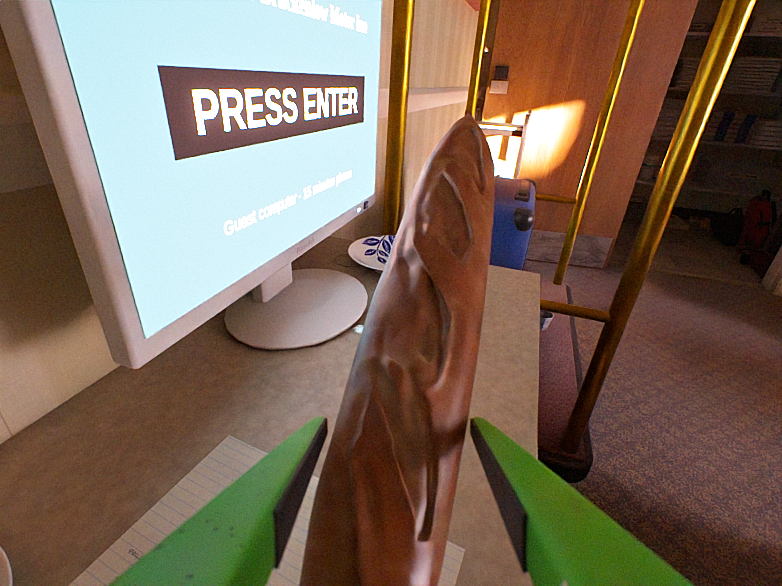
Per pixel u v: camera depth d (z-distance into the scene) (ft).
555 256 8.447
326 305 1.711
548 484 0.341
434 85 4.636
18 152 0.948
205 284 1.129
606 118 4.708
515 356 1.544
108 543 0.874
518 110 7.373
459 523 0.951
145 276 0.935
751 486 3.937
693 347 6.030
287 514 0.334
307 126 1.468
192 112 0.968
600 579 0.231
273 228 1.393
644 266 2.368
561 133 7.404
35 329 1.111
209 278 1.140
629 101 6.981
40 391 1.156
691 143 2.049
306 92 1.418
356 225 3.207
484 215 0.712
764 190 9.835
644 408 4.819
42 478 1.001
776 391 5.227
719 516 3.639
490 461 0.405
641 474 3.990
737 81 9.639
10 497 0.954
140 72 0.826
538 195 5.340
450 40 4.931
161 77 0.872
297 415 1.223
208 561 0.248
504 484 0.352
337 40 1.553
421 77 4.086
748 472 4.081
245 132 1.159
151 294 0.962
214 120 1.039
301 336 1.531
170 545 0.264
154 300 0.974
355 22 1.663
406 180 4.318
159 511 0.940
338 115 1.680
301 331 1.554
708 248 9.936
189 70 0.937
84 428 1.141
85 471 1.023
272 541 0.304
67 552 0.855
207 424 1.175
